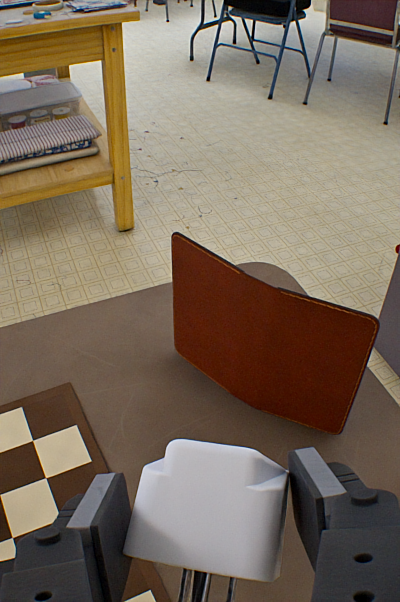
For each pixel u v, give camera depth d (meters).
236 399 0.509
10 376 0.524
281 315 0.413
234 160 2.388
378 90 3.195
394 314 1.406
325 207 2.105
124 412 0.496
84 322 0.585
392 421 0.489
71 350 0.553
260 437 0.477
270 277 0.647
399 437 0.475
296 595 0.367
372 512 0.086
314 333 0.410
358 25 2.575
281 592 0.369
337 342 0.406
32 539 0.092
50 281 1.739
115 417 0.491
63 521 0.112
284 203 2.119
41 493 0.426
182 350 0.541
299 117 2.792
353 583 0.057
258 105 2.904
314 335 0.411
